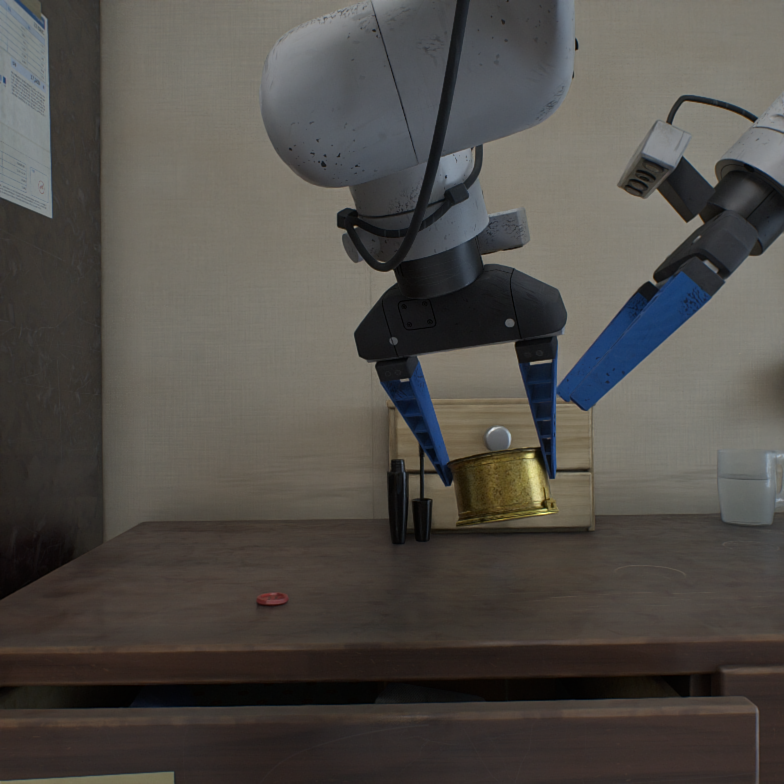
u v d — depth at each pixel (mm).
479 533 817
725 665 465
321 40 308
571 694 730
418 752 400
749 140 484
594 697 648
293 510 932
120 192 930
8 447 682
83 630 493
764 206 476
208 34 933
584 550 724
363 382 935
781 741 459
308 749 398
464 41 299
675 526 844
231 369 932
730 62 946
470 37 299
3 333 675
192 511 930
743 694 458
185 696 625
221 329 932
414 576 630
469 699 595
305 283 934
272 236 934
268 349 933
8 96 686
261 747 398
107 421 928
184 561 695
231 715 401
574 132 941
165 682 460
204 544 773
